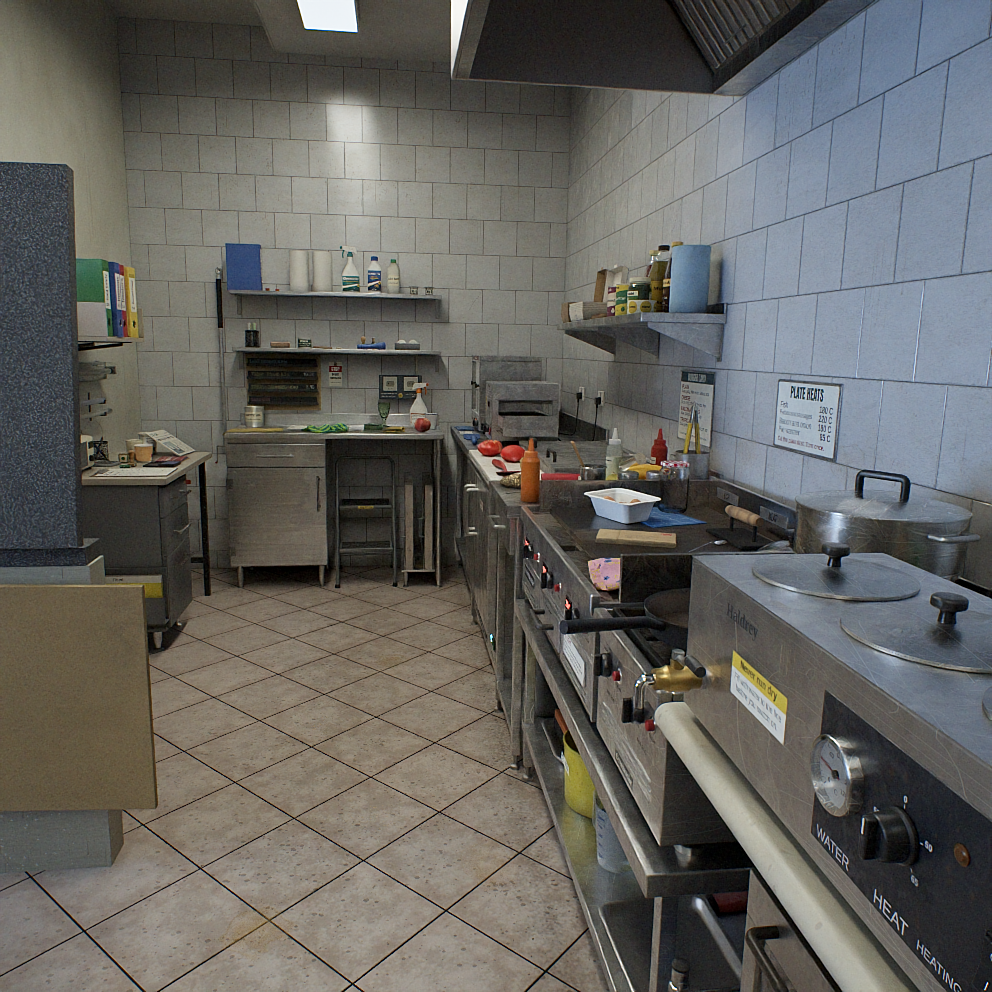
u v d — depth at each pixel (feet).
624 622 4.112
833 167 6.249
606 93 12.909
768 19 6.514
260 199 15.133
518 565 8.285
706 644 3.293
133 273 12.136
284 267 15.404
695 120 9.105
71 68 12.299
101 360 13.507
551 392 13.171
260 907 6.501
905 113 5.368
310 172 15.154
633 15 7.590
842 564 3.163
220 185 15.006
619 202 12.190
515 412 14.188
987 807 1.730
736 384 8.040
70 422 6.231
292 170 15.110
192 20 14.400
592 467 8.497
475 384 14.662
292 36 13.944
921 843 1.939
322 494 14.697
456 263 15.778
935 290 5.076
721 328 8.362
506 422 12.600
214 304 15.371
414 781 8.429
